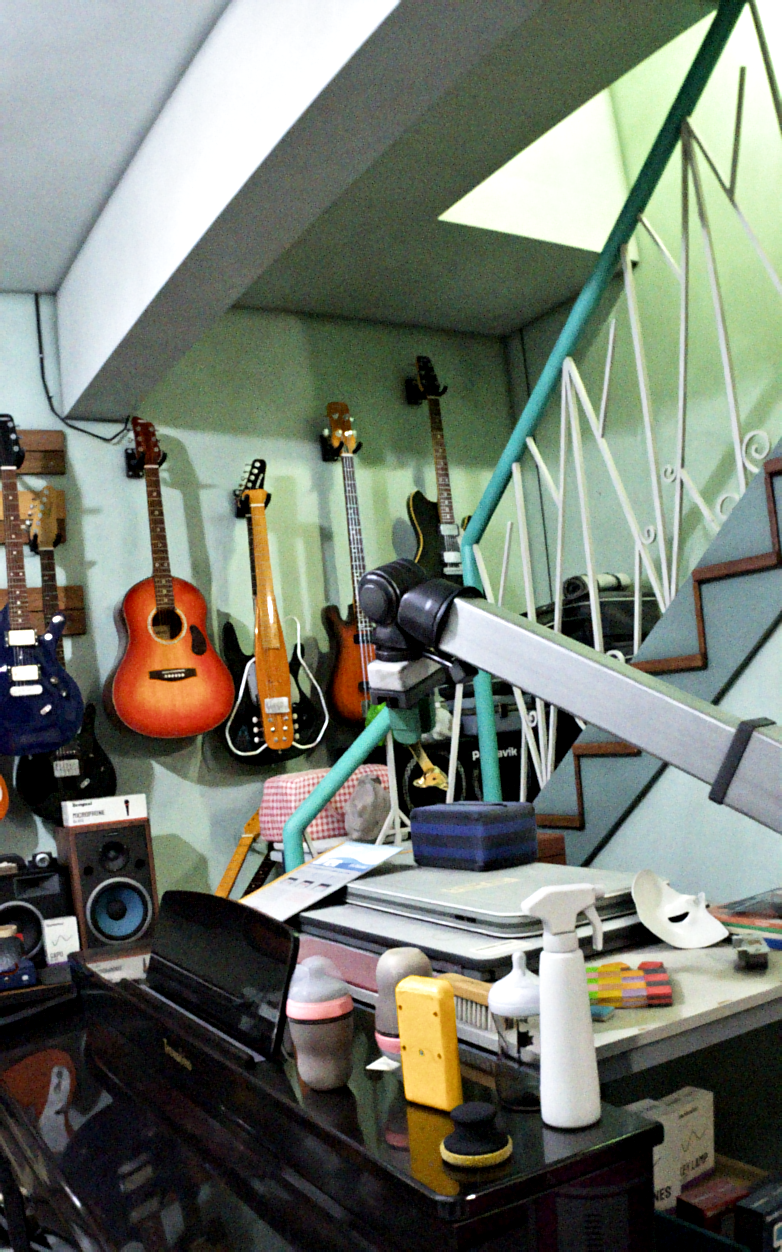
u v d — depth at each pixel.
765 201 2.846
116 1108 1.564
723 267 3.037
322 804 2.744
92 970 1.962
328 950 1.884
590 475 3.721
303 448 3.644
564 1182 0.928
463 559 2.985
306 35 1.611
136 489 3.364
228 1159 1.312
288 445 3.617
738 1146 2.228
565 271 3.420
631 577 3.599
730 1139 2.249
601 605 3.301
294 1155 1.192
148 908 3.097
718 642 2.140
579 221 3.230
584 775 2.570
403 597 1.234
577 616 3.393
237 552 3.526
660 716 1.054
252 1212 1.160
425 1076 1.094
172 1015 1.544
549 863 2.320
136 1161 1.360
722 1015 1.304
